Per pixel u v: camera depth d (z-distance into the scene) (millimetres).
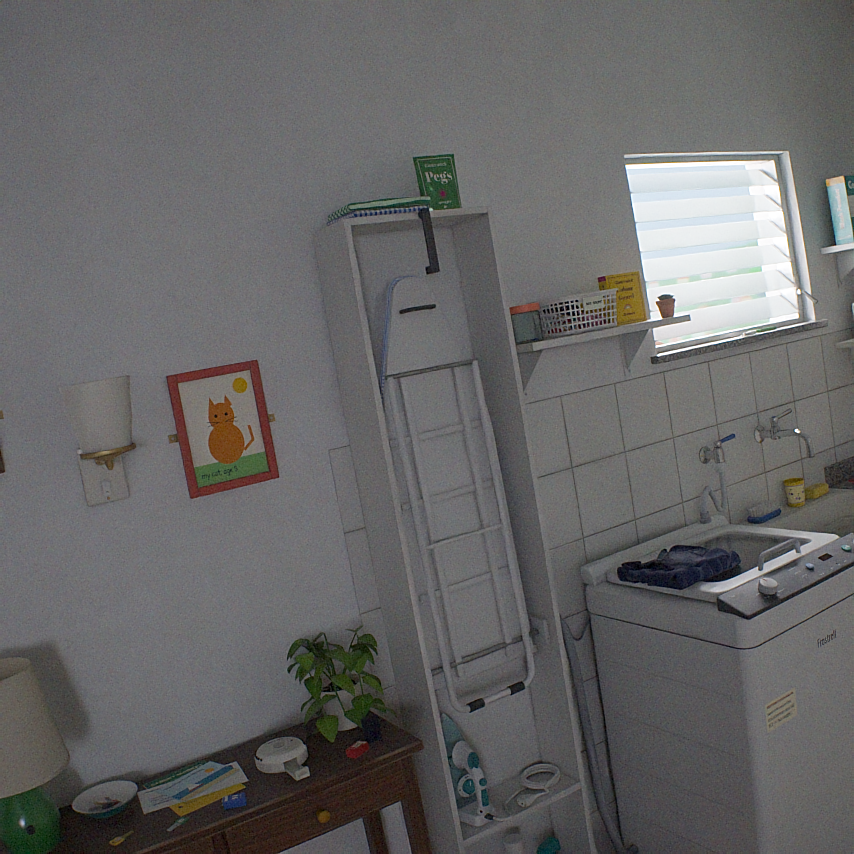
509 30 2416
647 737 2269
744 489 2876
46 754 1549
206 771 1852
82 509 1831
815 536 2295
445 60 2307
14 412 1761
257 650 2028
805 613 2020
